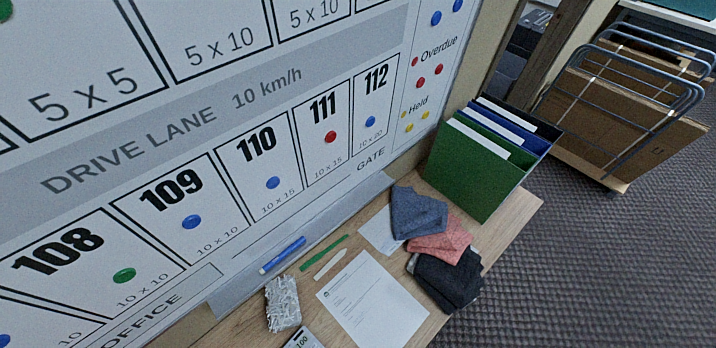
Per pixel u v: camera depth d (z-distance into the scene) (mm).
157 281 522
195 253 547
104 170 339
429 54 689
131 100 314
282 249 757
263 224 648
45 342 434
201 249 552
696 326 1574
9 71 239
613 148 1963
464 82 994
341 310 853
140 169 369
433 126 1012
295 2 374
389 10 503
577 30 1743
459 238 926
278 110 469
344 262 942
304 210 740
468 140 866
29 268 350
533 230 1909
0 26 221
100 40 266
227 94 388
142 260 466
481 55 949
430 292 853
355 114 630
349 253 960
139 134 341
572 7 1545
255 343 798
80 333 471
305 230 791
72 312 434
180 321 684
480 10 717
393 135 831
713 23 1823
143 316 556
